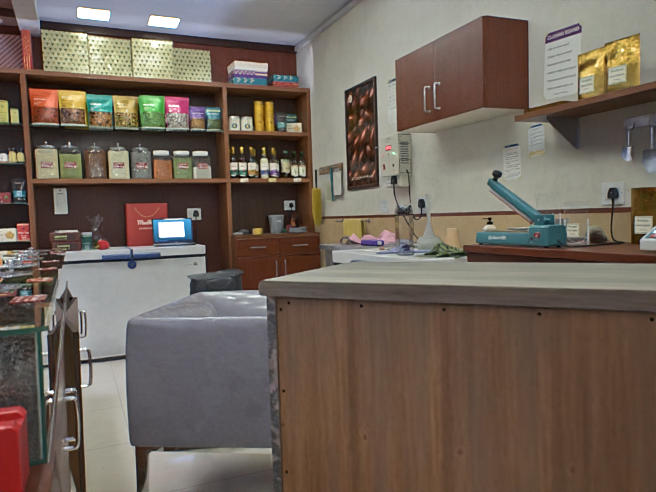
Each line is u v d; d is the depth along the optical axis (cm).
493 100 274.8
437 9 348.6
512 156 295.5
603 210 247.2
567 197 264.5
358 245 373.4
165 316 209.2
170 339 192.5
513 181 295.9
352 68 455.0
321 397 107.7
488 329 93.4
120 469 249.2
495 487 94.5
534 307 90.1
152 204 495.9
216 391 191.0
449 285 95.0
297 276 116.2
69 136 486.0
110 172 474.1
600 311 86.0
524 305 90.0
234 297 252.8
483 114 293.9
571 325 87.9
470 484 96.3
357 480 105.5
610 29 240.3
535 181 282.0
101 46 488.9
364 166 442.6
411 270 120.8
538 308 89.8
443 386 97.3
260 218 554.0
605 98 217.7
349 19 455.6
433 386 98.0
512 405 92.5
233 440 191.6
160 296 454.7
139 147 483.8
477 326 94.1
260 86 516.6
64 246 442.6
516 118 260.6
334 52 483.9
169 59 505.0
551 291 88.2
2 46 455.4
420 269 122.3
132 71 500.2
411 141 381.8
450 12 337.2
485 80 272.8
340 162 483.8
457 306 95.4
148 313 205.9
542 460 91.0
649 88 201.5
